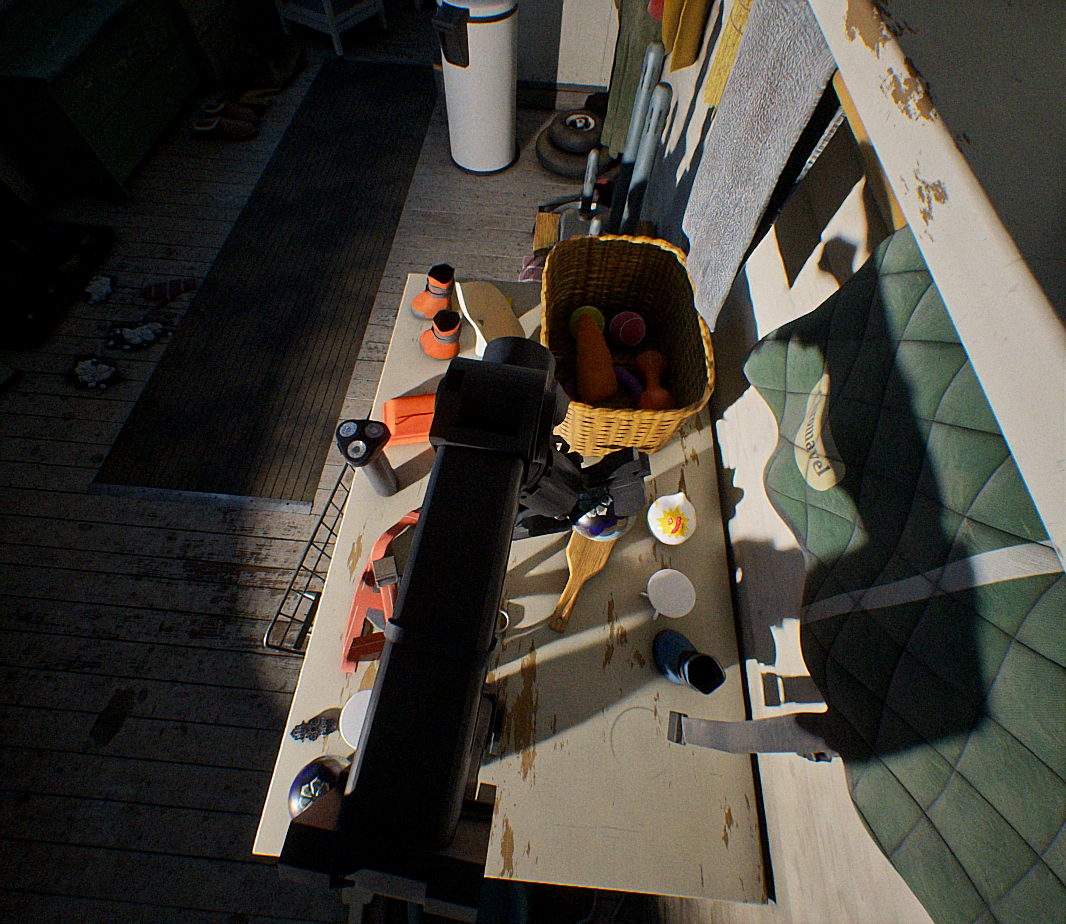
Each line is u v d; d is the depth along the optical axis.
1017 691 0.182
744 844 0.560
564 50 2.209
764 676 0.599
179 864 1.032
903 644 0.232
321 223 2.002
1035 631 0.178
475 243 1.971
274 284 1.830
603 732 0.610
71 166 1.922
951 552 0.213
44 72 1.644
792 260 0.622
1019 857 0.180
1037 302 0.104
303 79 2.531
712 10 1.061
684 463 0.793
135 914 0.994
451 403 0.274
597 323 0.845
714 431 0.834
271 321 1.746
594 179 1.181
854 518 0.287
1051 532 0.097
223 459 1.482
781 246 0.651
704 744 0.471
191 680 1.198
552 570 0.705
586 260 0.832
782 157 0.417
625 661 0.650
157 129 2.144
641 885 0.541
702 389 0.669
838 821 0.453
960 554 0.208
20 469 1.453
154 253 1.898
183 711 1.166
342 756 0.591
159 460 1.476
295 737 0.595
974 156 0.127
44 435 1.508
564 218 1.273
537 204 2.097
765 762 0.587
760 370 0.372
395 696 0.221
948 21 0.165
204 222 1.991
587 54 2.215
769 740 0.355
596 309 0.855
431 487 0.262
